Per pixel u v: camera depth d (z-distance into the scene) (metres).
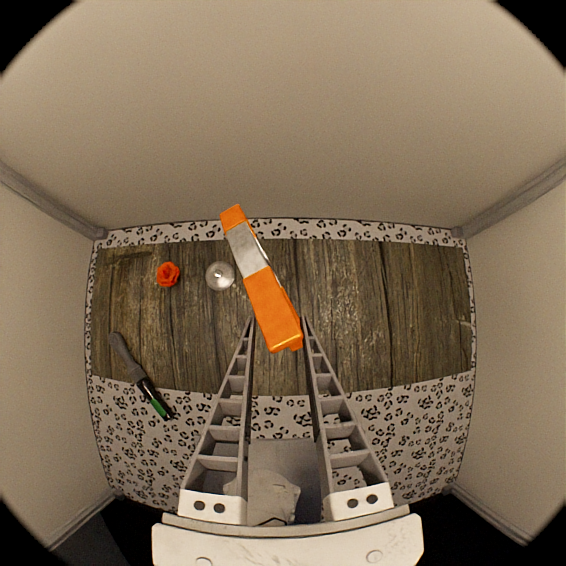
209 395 0.495
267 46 0.153
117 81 0.153
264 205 0.510
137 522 1.020
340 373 0.510
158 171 0.353
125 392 0.485
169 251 0.549
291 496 0.395
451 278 0.556
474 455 0.415
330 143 0.313
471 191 0.380
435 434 0.482
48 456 0.244
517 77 0.093
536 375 0.286
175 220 0.555
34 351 0.307
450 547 0.936
